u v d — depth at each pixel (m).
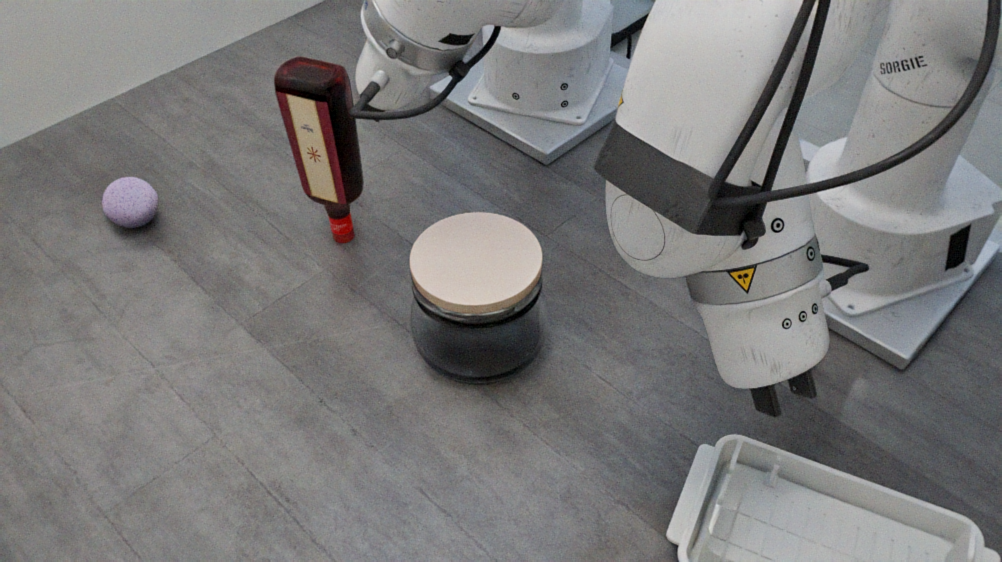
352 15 1.068
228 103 0.939
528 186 0.832
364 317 0.717
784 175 0.459
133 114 0.928
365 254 0.770
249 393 0.665
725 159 0.389
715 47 0.370
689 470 0.610
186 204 0.823
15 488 0.610
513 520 0.586
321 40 1.028
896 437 0.626
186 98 0.948
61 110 0.917
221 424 0.645
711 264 0.451
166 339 0.705
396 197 0.824
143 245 0.784
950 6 0.539
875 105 0.618
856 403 0.647
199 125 0.912
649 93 0.402
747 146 0.392
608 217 0.461
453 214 0.805
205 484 0.610
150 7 0.931
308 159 0.704
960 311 0.709
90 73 0.919
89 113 0.931
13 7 0.830
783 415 0.641
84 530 0.587
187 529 0.586
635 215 0.438
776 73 0.366
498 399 0.656
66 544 0.580
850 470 0.608
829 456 0.616
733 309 0.476
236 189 0.837
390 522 0.586
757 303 0.469
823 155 0.710
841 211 0.662
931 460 0.612
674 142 0.402
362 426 0.642
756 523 0.574
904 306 0.693
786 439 0.627
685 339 0.694
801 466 0.587
